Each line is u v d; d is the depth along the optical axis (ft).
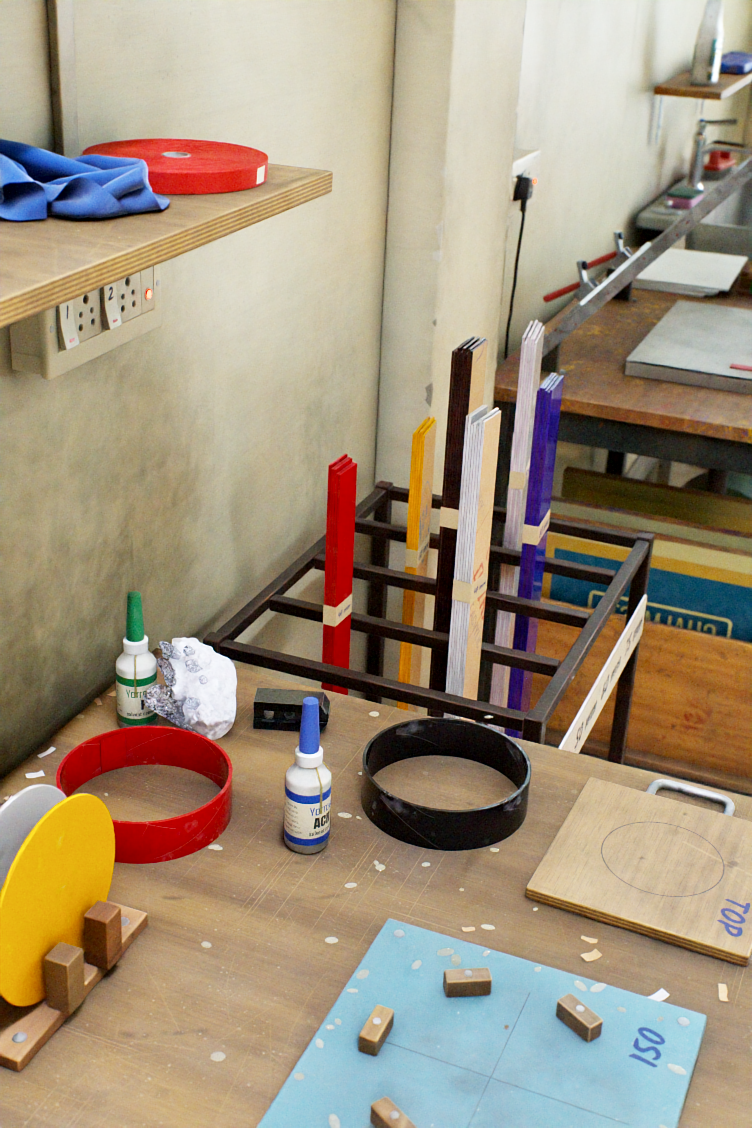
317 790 3.944
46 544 4.356
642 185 11.210
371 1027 3.316
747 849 4.078
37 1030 3.336
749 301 9.598
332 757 4.474
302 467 6.068
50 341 3.936
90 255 3.088
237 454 5.460
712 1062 3.393
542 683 8.644
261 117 5.100
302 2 5.220
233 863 3.981
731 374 7.873
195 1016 3.451
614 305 9.369
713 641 8.117
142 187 3.427
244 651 5.219
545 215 8.800
